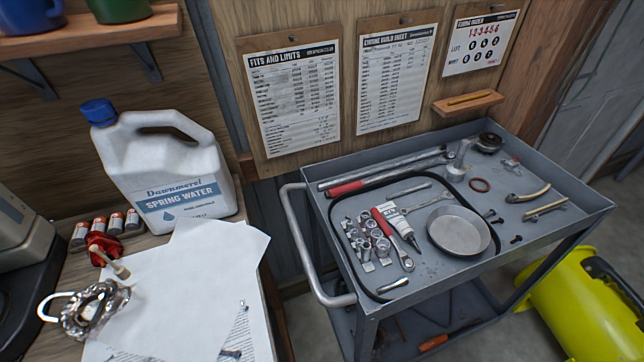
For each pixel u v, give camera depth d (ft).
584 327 3.308
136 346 1.570
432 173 2.874
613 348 3.075
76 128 1.881
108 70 1.743
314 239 3.621
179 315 1.683
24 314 1.580
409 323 4.010
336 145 2.810
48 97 1.703
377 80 2.458
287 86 2.190
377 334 3.454
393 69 2.447
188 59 1.864
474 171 2.981
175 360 1.514
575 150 4.932
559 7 2.412
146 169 1.712
